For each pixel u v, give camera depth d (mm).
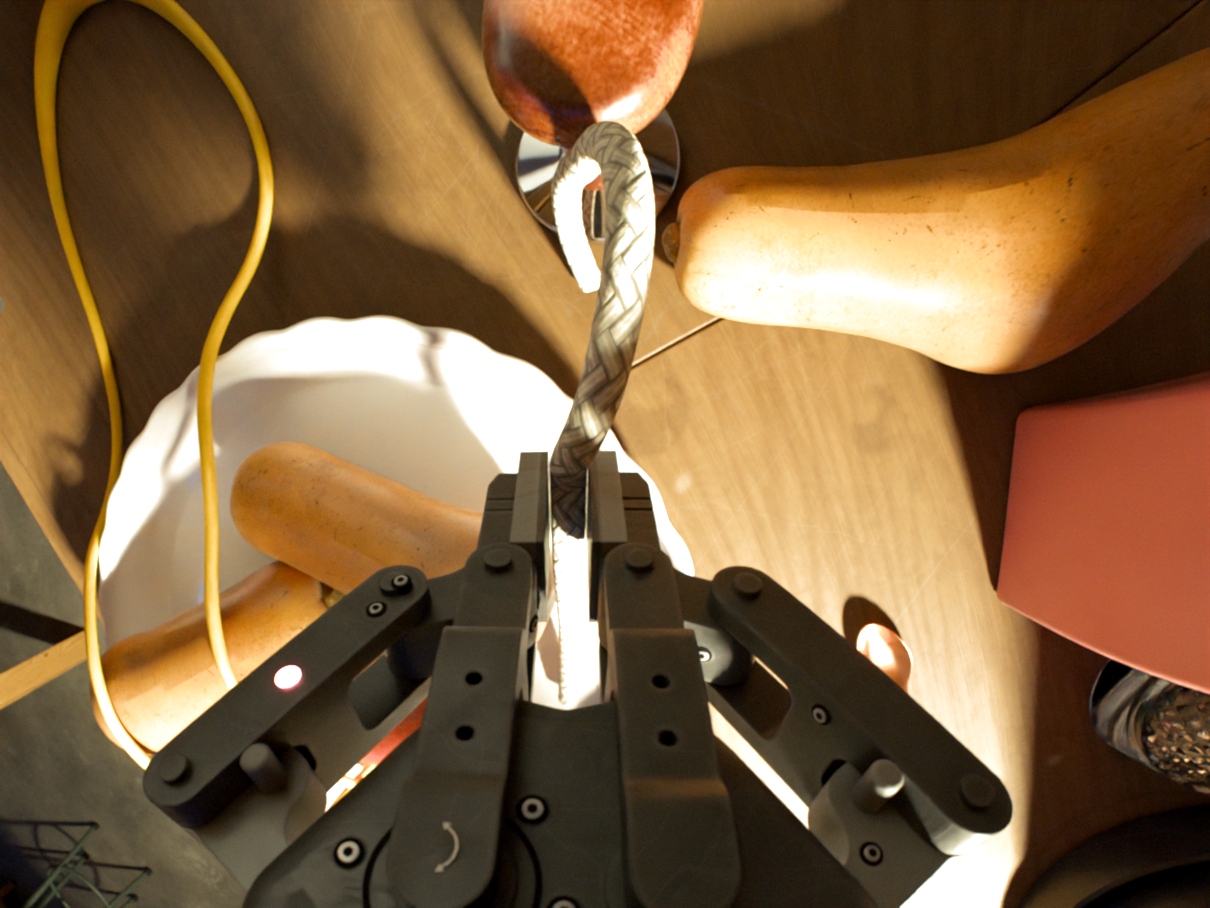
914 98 145
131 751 226
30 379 253
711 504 213
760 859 65
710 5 146
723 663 99
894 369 176
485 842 62
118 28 182
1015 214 116
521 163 170
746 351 187
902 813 71
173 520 259
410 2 161
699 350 191
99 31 184
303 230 200
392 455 226
